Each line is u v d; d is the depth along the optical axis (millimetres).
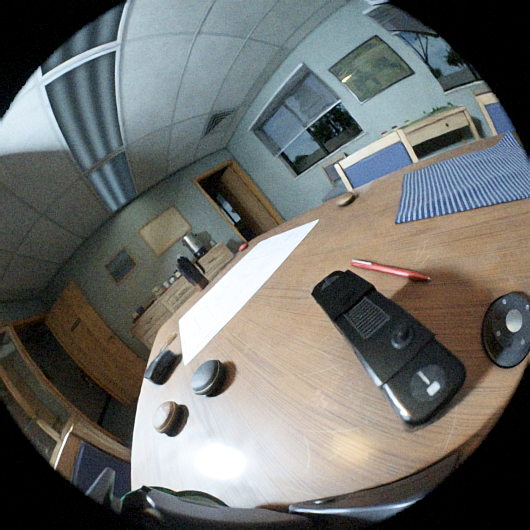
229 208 4792
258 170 3188
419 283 134
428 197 202
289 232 711
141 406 271
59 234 1192
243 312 391
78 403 1304
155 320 1921
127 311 2125
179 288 2133
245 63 1085
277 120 2096
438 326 85
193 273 986
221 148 3144
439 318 89
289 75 1367
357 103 1246
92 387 2095
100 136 840
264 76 1484
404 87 685
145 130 1271
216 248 2435
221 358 285
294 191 3008
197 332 472
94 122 655
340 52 779
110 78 406
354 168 770
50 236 1037
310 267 352
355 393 102
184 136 1920
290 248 536
